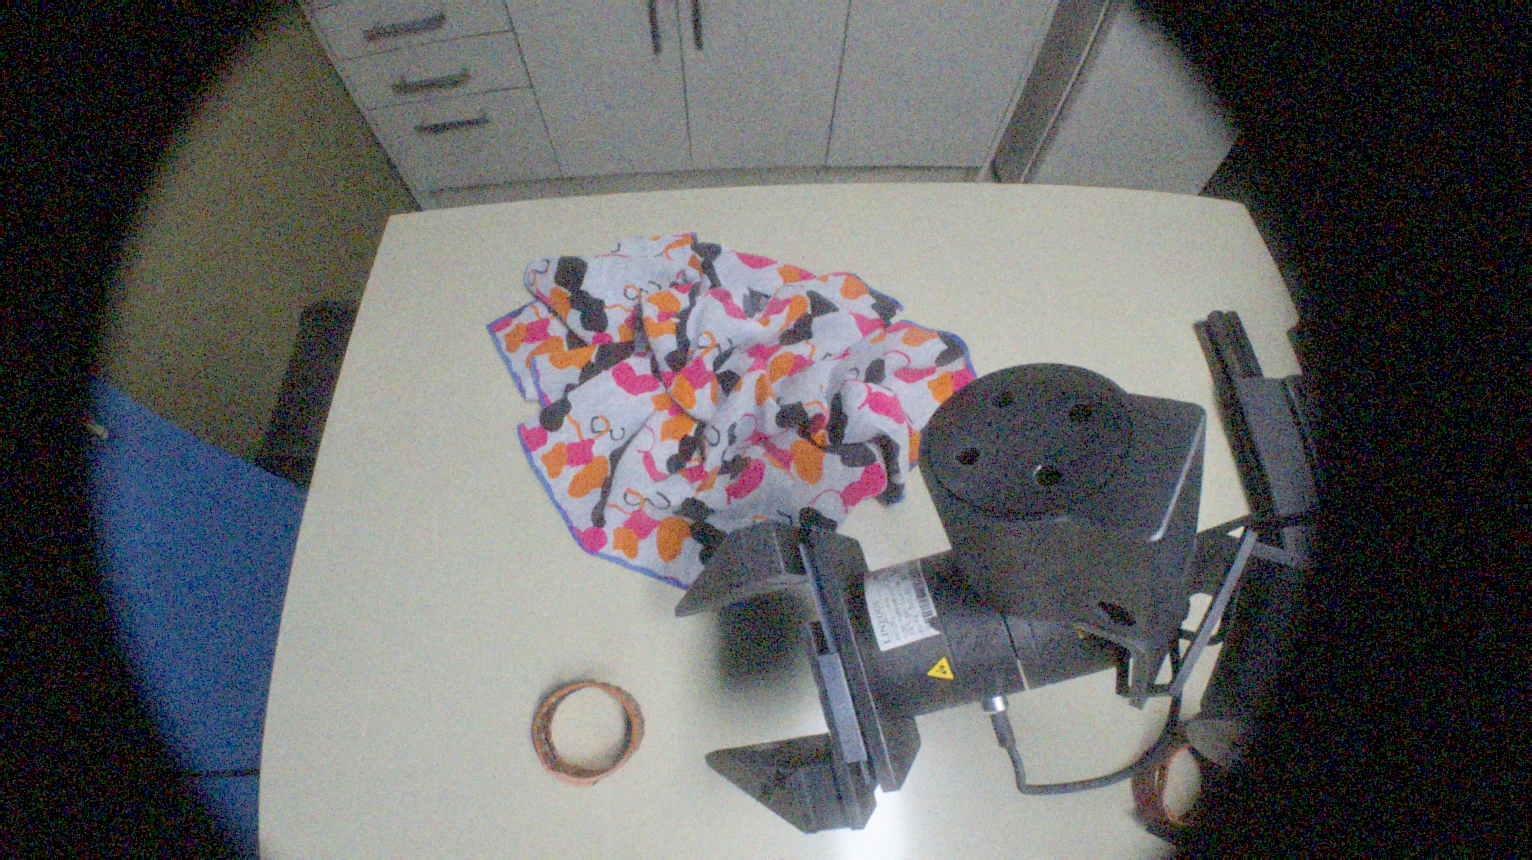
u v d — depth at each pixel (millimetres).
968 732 342
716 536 397
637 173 1567
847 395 382
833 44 1145
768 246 507
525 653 377
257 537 503
